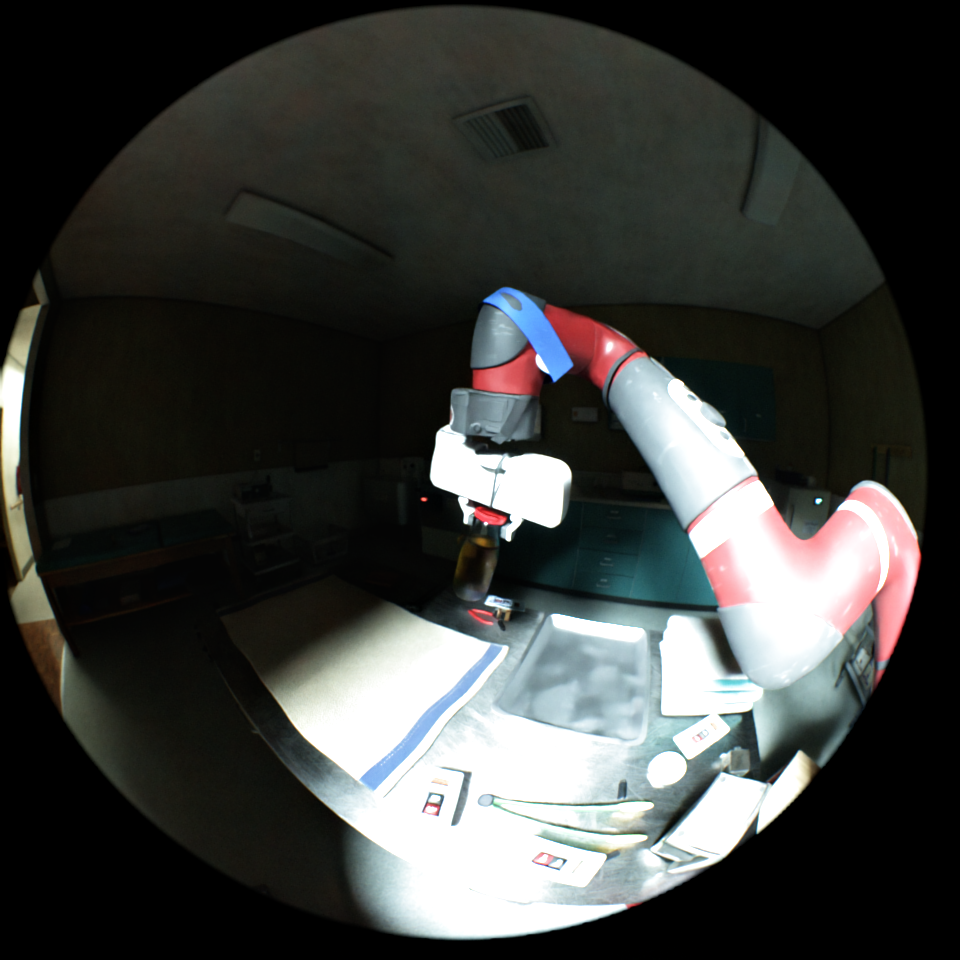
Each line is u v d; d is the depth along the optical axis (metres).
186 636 1.182
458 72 0.260
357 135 0.571
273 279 1.709
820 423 1.177
